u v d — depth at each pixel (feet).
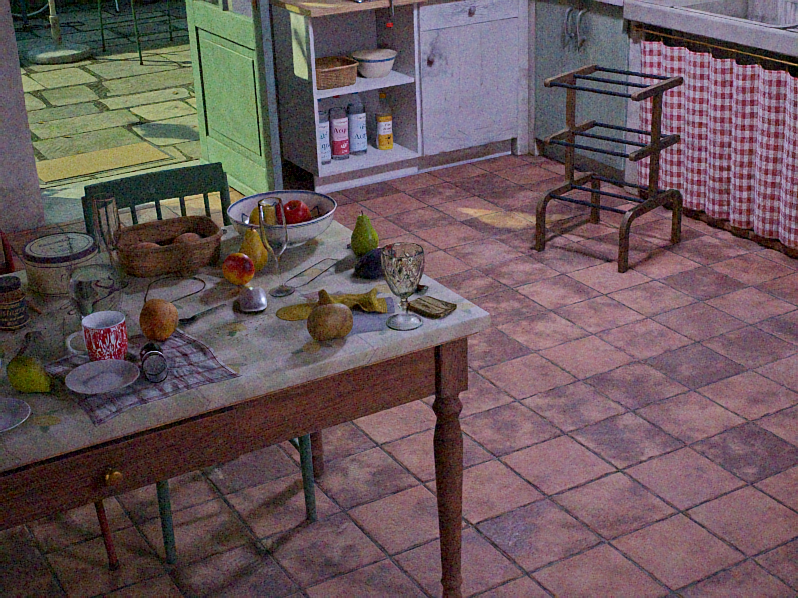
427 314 8.499
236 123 18.648
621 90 18.033
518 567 10.016
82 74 27.323
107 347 7.821
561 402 12.542
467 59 19.280
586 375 13.073
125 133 22.647
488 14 19.201
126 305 8.856
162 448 7.600
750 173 16.136
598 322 14.295
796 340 13.667
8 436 7.143
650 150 15.391
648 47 17.052
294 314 8.562
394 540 10.408
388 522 10.661
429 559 10.142
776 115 15.409
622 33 17.718
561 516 10.648
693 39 16.510
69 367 7.947
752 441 11.696
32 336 8.398
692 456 11.482
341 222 17.777
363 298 8.708
